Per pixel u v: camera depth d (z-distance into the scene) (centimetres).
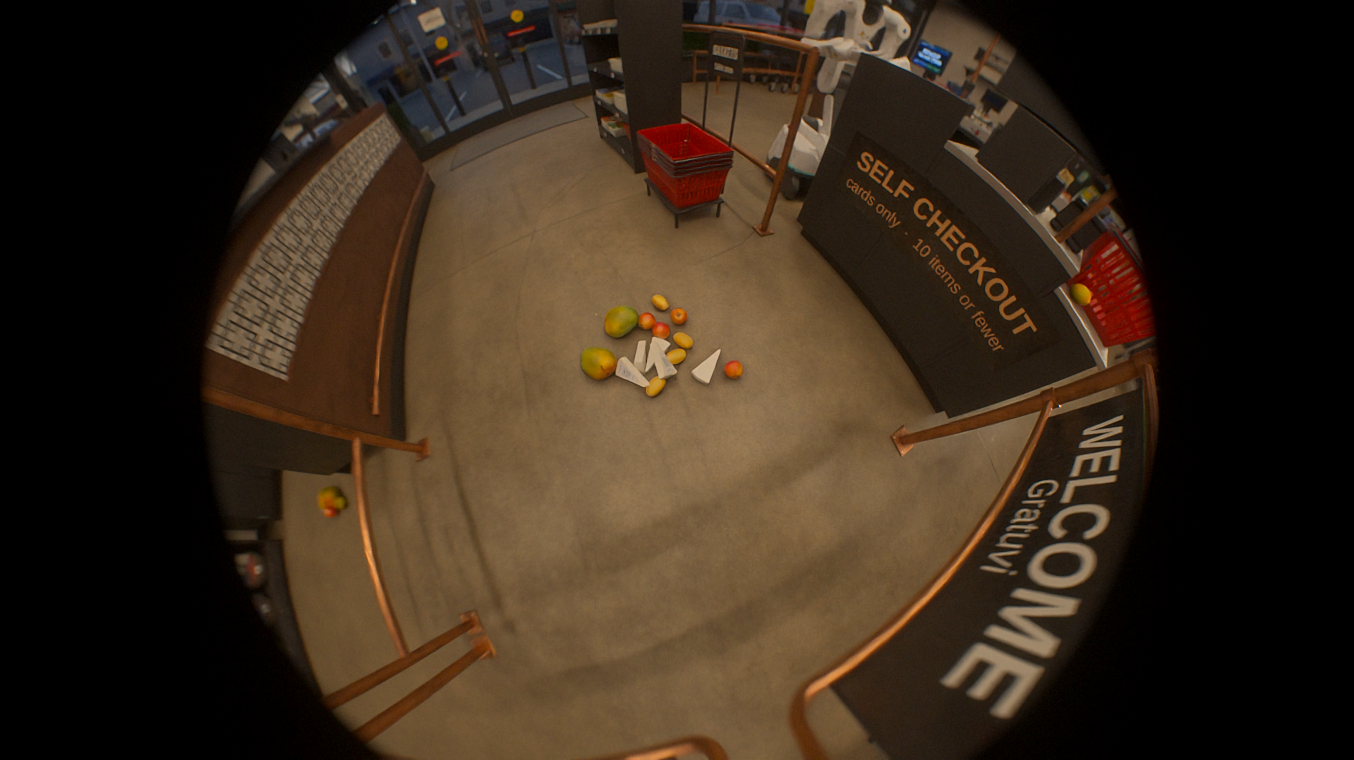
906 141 57.3
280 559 57.5
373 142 88.8
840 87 87.7
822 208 110.8
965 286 65.9
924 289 83.0
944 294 75.5
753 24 375.8
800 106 71.0
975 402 76.8
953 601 20.9
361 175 82.3
